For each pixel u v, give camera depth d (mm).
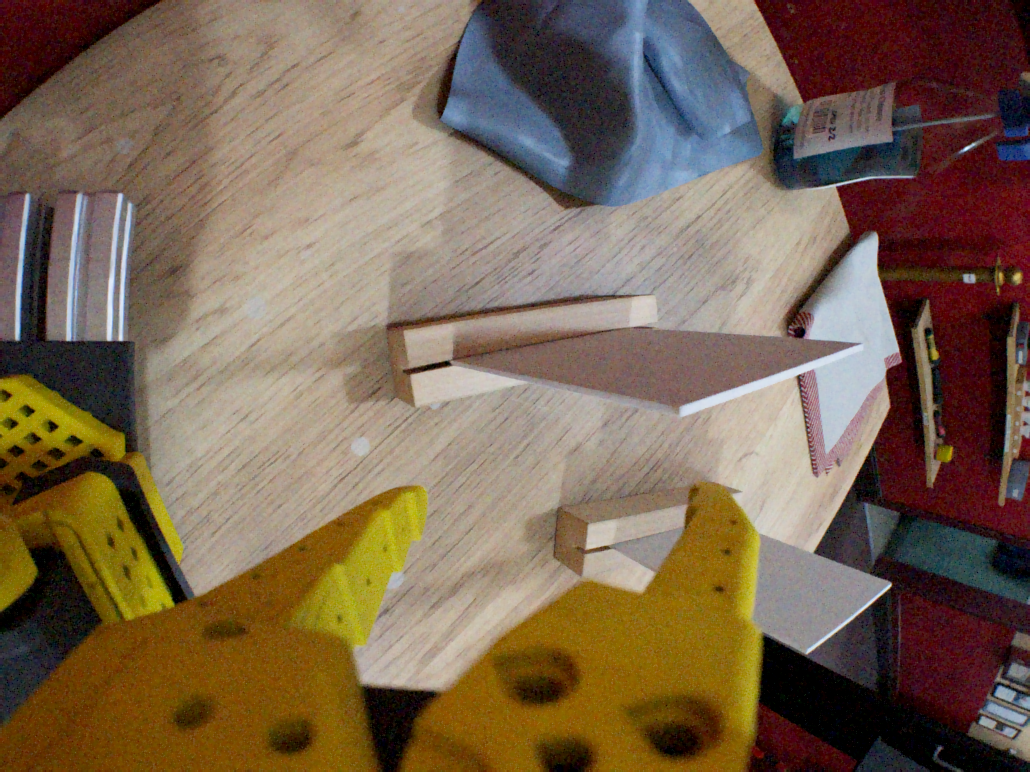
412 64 225
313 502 232
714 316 357
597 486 320
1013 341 1110
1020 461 1435
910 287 1511
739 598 56
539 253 277
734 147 343
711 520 77
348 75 211
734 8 341
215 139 186
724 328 364
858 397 497
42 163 145
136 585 89
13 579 53
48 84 138
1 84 114
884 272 1402
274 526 223
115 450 142
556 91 245
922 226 1320
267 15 184
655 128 265
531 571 303
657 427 340
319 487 233
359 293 232
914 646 3026
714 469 380
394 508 91
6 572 52
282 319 215
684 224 331
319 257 220
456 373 229
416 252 243
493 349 236
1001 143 211
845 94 327
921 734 1223
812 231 421
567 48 228
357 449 241
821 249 432
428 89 232
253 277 206
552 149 254
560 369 172
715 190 344
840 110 320
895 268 1367
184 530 201
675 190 324
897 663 3364
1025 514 1566
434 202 243
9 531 56
